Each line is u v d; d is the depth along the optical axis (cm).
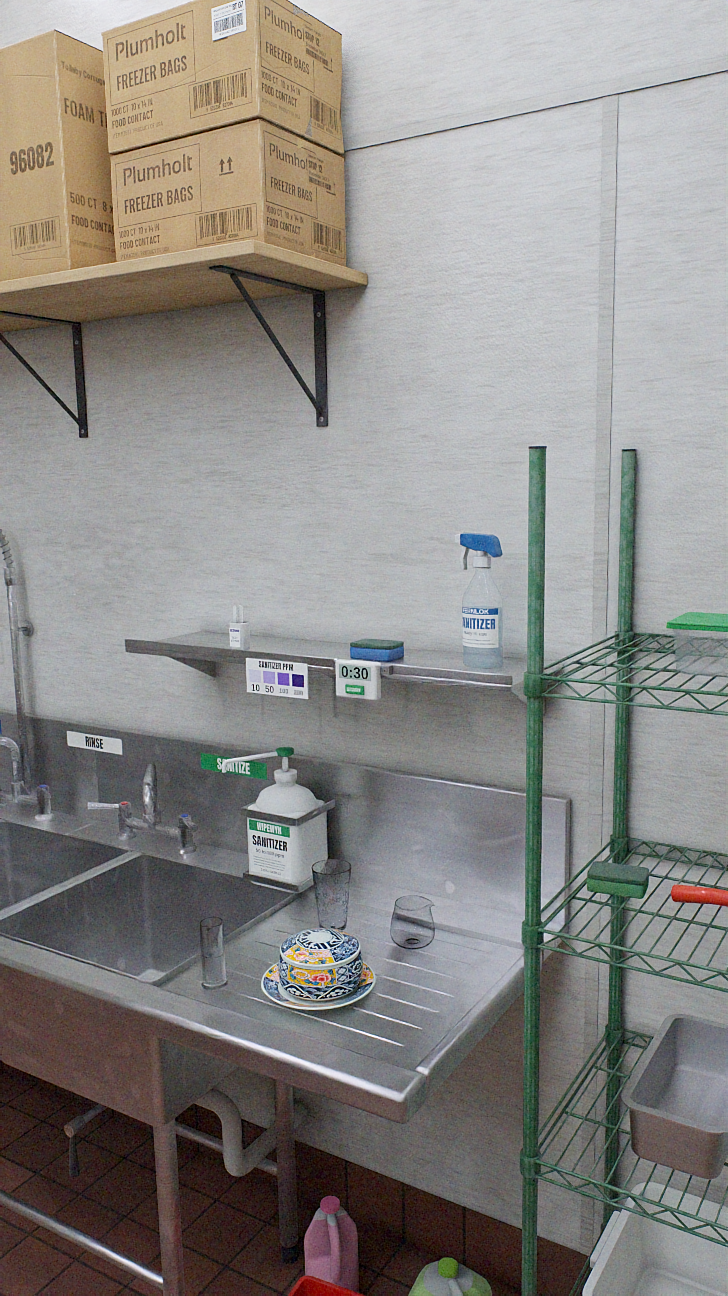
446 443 202.7
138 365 241.1
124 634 257.5
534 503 146.2
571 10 177.3
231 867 235.7
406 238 200.3
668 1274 196.5
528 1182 165.0
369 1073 153.9
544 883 203.9
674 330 176.8
